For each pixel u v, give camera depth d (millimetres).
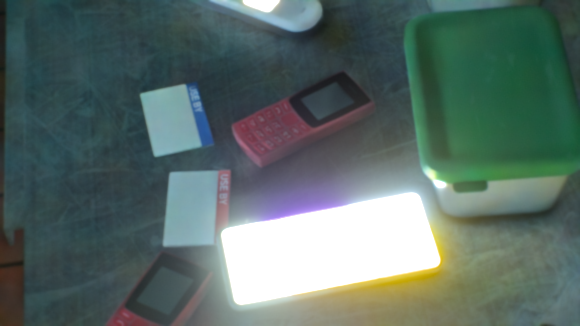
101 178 1128
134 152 1145
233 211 1096
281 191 1106
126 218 1098
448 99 1062
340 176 1112
